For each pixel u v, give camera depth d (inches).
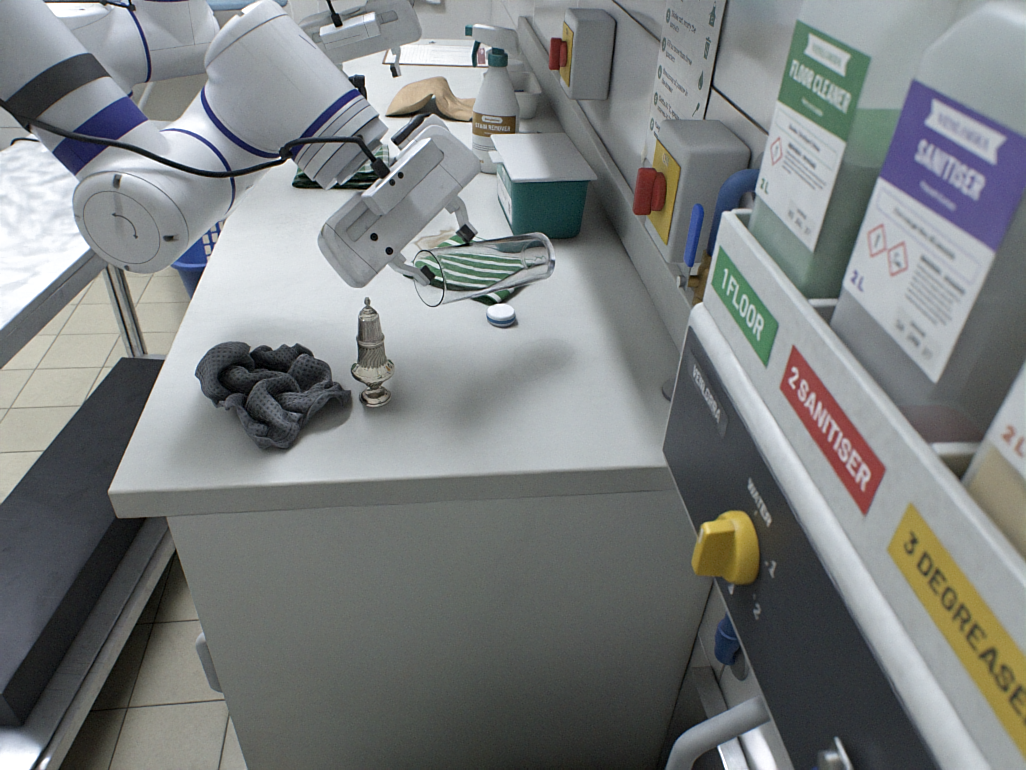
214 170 29.51
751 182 28.95
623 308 41.39
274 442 30.70
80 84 26.05
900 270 13.35
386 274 43.33
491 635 36.92
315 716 39.27
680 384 22.50
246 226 47.55
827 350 14.98
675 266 39.62
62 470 66.38
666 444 23.99
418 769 43.62
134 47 61.69
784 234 17.55
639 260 44.22
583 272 44.53
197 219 28.31
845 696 14.11
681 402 22.47
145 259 27.67
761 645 17.61
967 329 16.95
